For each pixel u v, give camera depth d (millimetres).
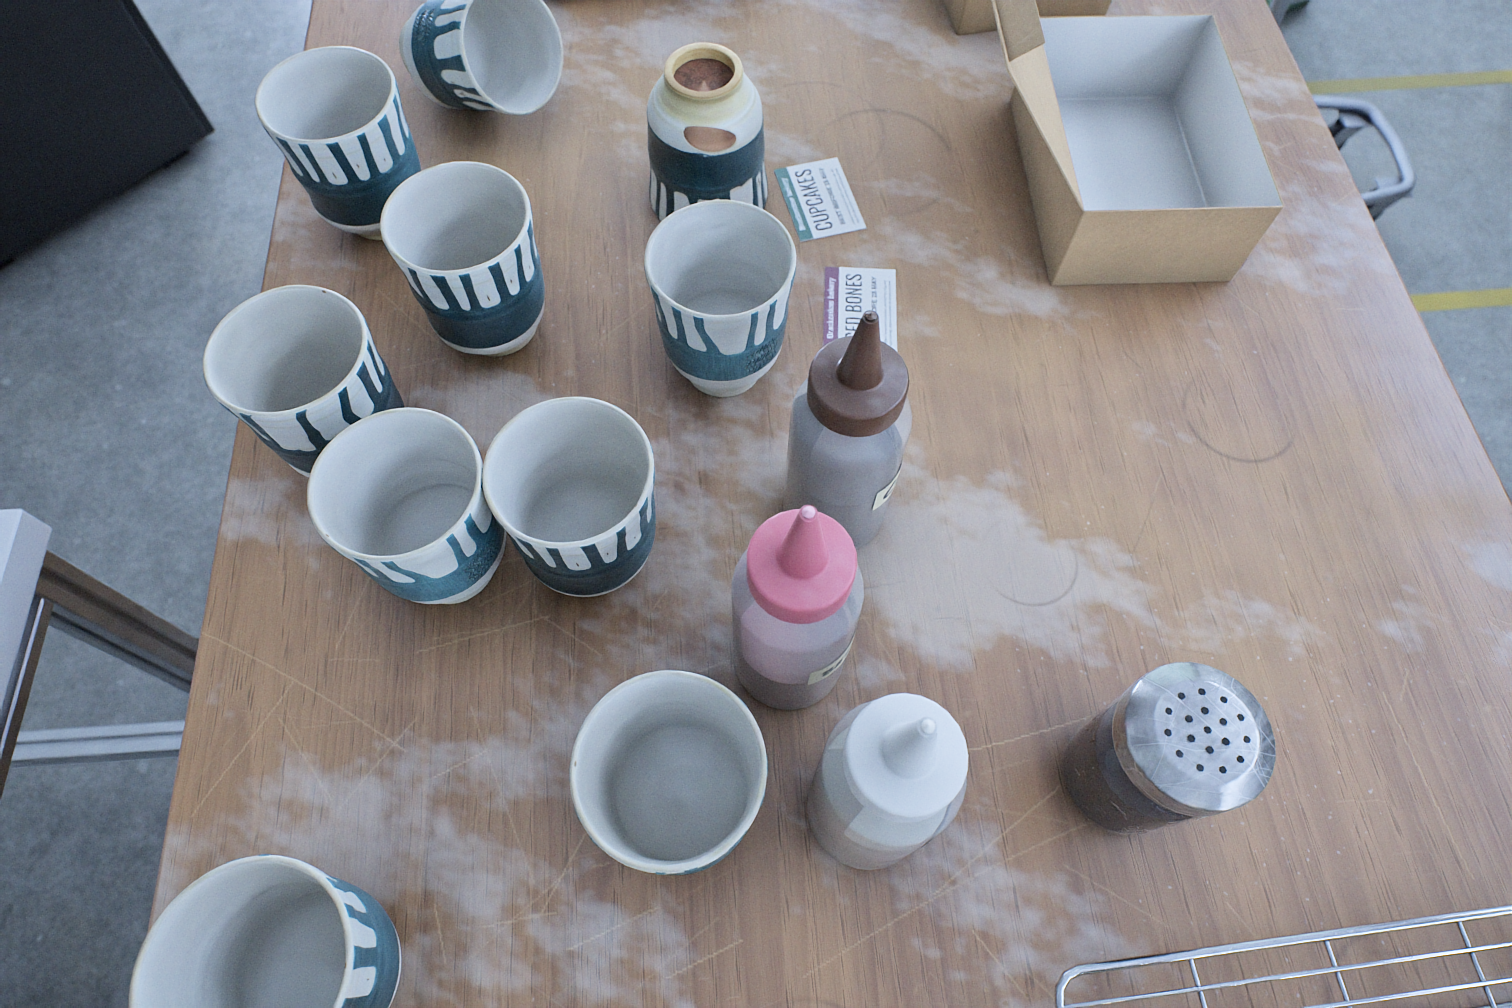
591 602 517
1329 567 529
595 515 526
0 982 1232
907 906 450
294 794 471
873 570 526
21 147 1622
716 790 461
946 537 536
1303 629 513
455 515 524
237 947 404
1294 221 640
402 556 421
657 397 575
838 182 653
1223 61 618
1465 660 506
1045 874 457
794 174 656
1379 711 493
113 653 825
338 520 453
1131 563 529
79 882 1286
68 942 1254
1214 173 633
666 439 563
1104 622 514
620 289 612
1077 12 722
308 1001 420
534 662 502
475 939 443
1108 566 528
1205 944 444
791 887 454
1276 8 1212
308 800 470
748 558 380
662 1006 431
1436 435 567
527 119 678
